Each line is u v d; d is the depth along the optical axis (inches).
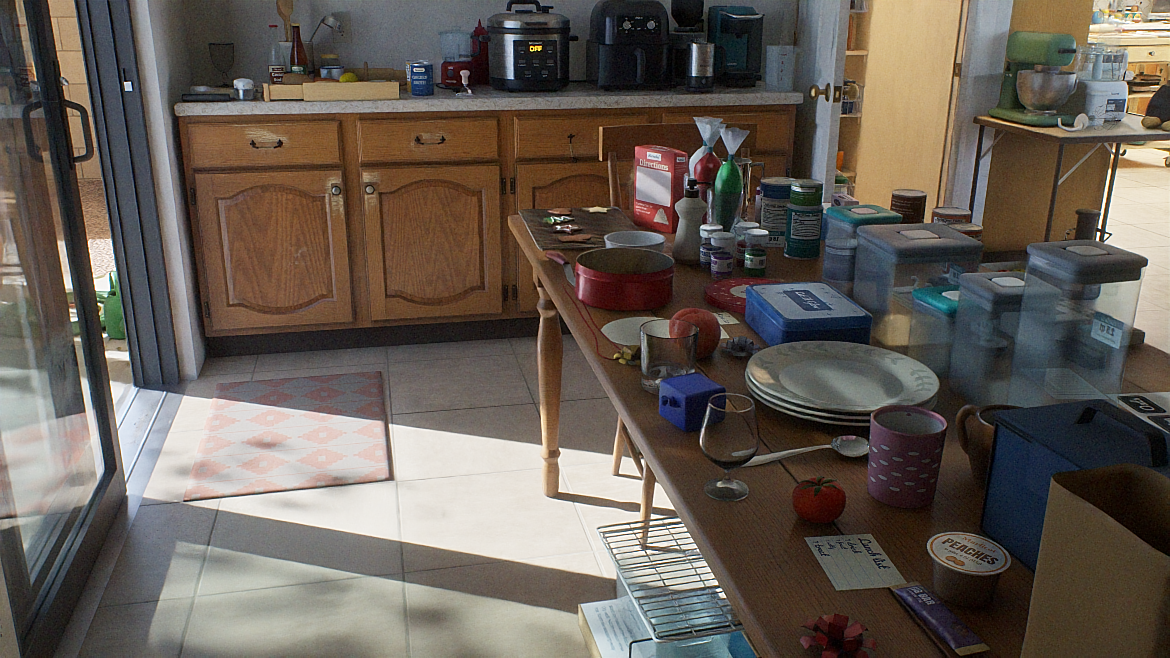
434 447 118.52
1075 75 162.74
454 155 139.58
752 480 48.63
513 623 86.76
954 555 39.24
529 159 142.76
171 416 126.08
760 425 54.53
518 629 85.98
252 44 149.84
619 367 62.35
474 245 144.33
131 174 126.00
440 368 142.00
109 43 121.45
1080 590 31.49
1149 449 37.92
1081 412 41.07
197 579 92.78
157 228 128.66
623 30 143.53
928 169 191.28
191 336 135.65
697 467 49.86
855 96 141.26
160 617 87.38
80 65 257.57
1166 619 28.42
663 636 72.02
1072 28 177.05
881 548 42.95
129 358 133.12
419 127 137.40
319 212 138.33
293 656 82.50
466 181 141.08
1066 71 179.48
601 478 111.57
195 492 107.65
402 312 145.16
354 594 90.64
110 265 191.35
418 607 88.85
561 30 142.86
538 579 93.02
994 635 37.47
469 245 144.18
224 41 148.93
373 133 136.39
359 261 142.31
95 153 264.80
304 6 149.67
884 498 46.51
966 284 56.51
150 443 118.84
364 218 140.07
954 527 44.69
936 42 186.11
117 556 96.33
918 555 42.52
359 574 93.63
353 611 88.26
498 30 142.00
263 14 148.86
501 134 140.81
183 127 131.96
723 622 71.96
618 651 79.94
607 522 102.69
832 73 139.84
